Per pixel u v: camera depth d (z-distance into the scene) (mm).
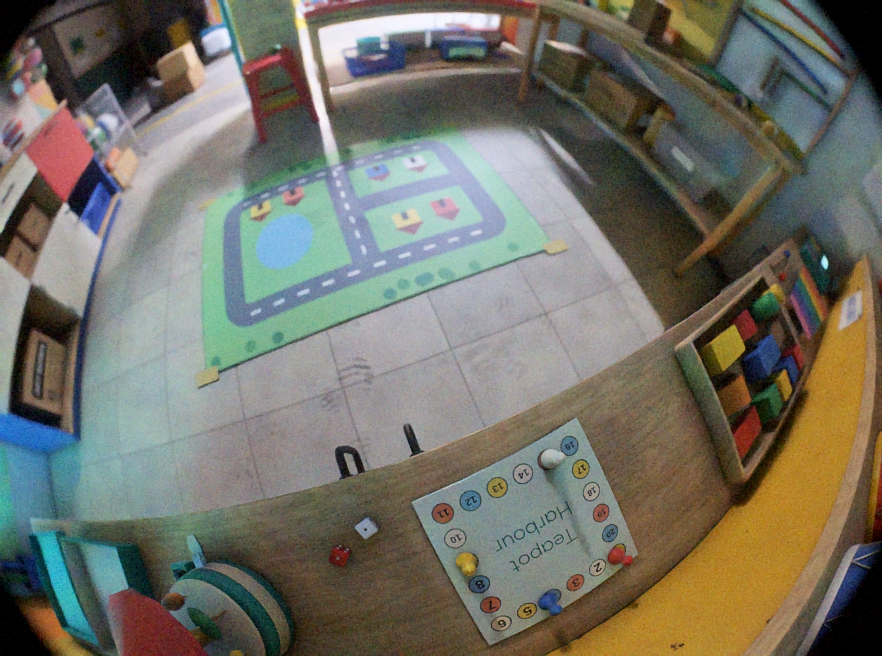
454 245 1043
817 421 181
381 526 239
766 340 277
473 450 271
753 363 276
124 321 902
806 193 485
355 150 1278
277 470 733
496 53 1571
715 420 255
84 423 698
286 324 910
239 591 165
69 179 686
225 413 789
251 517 233
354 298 951
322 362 868
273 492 706
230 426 774
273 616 167
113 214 1168
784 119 430
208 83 2051
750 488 219
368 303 945
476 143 1320
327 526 236
